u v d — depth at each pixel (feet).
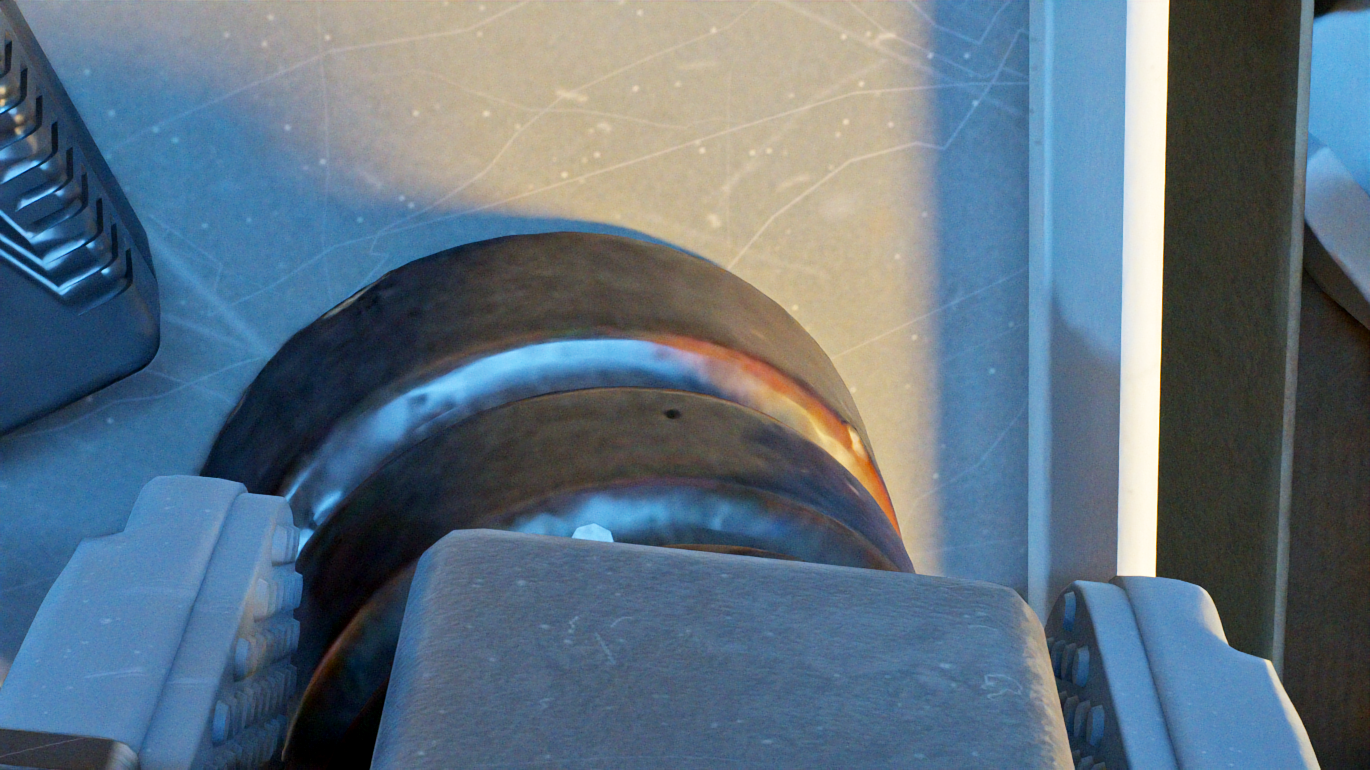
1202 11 2.865
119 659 0.572
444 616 0.419
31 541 0.861
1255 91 2.756
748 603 0.434
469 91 0.837
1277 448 2.825
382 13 0.821
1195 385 3.031
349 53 0.823
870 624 0.432
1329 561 3.506
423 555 0.447
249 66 0.818
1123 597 0.664
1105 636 0.642
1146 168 0.826
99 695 0.558
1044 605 0.962
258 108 0.823
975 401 0.921
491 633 0.415
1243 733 0.602
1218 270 2.919
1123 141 0.825
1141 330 0.848
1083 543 0.915
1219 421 2.974
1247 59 2.765
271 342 0.854
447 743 0.385
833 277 0.891
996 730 0.407
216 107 0.820
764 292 0.887
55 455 0.852
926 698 0.413
